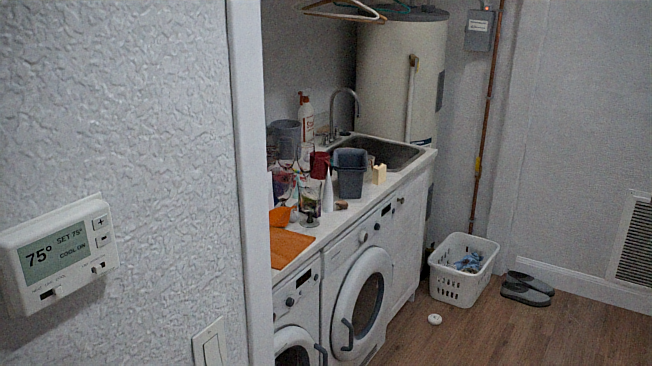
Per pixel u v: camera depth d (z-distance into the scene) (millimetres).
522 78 2890
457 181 3338
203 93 769
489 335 2867
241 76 811
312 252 1809
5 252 550
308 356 1917
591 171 2957
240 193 886
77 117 606
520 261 3335
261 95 864
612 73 2734
